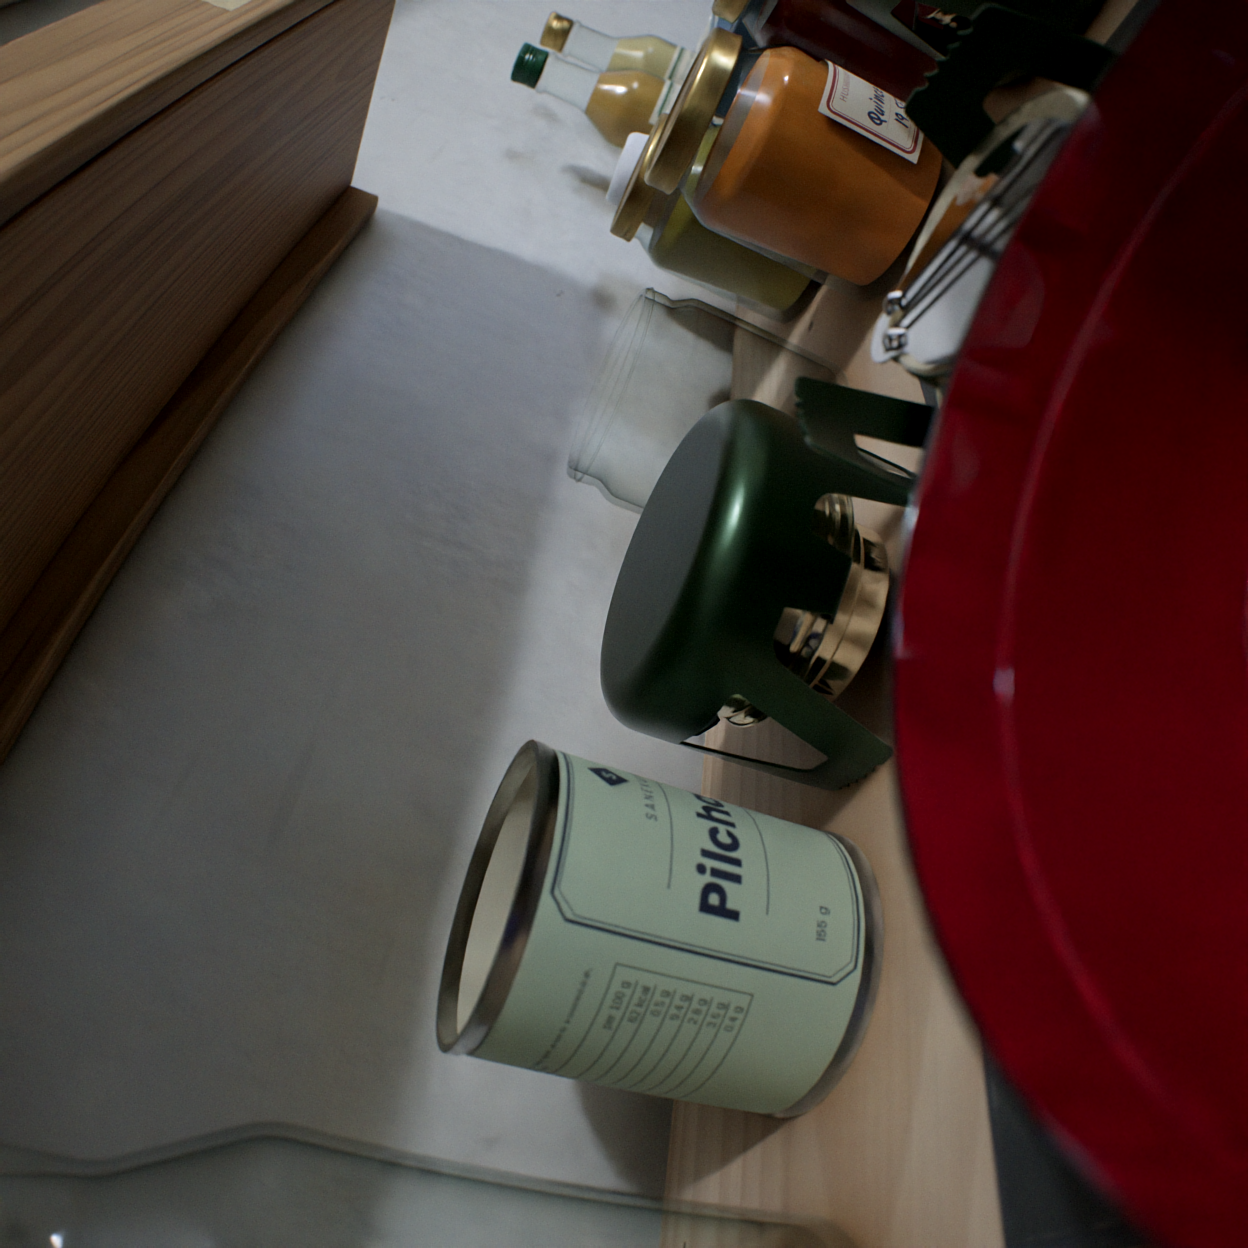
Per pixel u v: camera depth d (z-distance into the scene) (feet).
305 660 1.024
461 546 1.223
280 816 0.905
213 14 0.827
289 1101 0.748
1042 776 0.285
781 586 0.643
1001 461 0.325
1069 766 0.291
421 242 1.615
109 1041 0.710
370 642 1.076
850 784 0.760
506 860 0.783
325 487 1.185
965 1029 0.514
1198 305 0.311
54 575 0.897
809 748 0.857
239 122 0.934
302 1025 0.793
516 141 2.030
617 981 0.562
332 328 1.376
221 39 0.803
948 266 0.483
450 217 1.707
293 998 0.804
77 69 0.676
